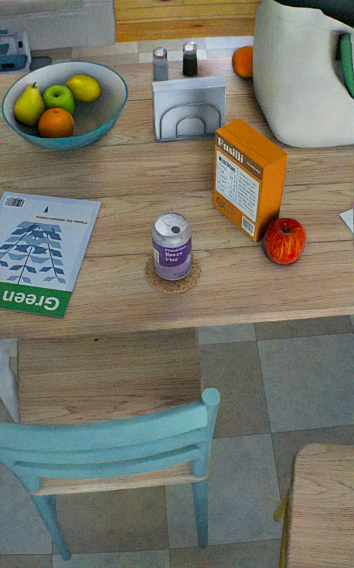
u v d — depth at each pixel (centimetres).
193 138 142.5
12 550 161.4
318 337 200.0
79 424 90.4
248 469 175.2
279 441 179.9
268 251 119.9
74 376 142.3
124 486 128.0
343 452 130.8
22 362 144.4
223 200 126.4
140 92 152.9
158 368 143.4
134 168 137.4
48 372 142.9
